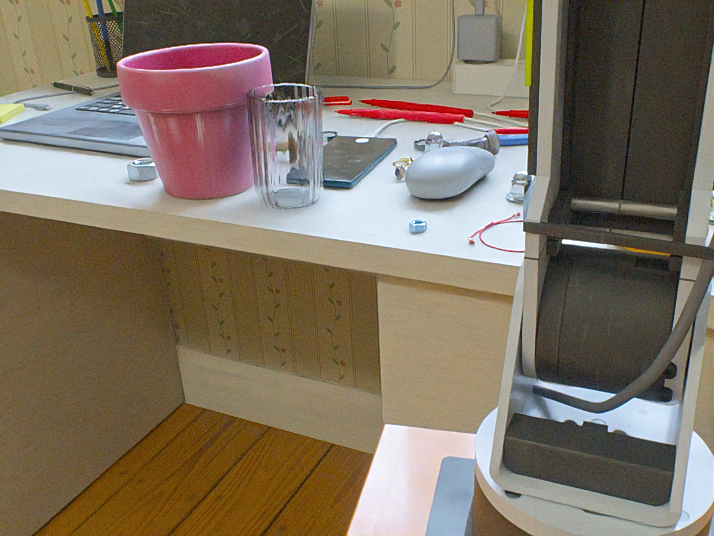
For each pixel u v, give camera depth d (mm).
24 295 1265
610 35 273
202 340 1631
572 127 294
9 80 1575
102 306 1433
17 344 1267
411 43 1164
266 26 1004
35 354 1305
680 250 247
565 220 298
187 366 1665
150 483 1478
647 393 287
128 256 1477
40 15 1468
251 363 1589
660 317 275
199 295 1581
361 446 1529
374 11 1170
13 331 1256
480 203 684
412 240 617
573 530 275
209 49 776
